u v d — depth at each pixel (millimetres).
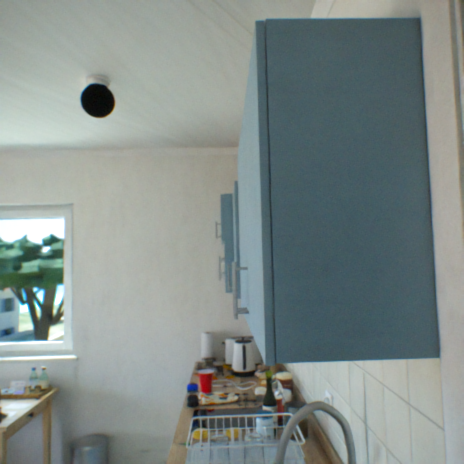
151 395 3300
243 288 1595
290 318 795
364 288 804
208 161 3442
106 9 1551
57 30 1679
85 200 3385
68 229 3442
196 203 3415
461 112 711
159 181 3417
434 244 812
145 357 3318
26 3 1504
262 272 804
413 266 810
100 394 3287
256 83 838
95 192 3392
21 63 1939
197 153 3433
